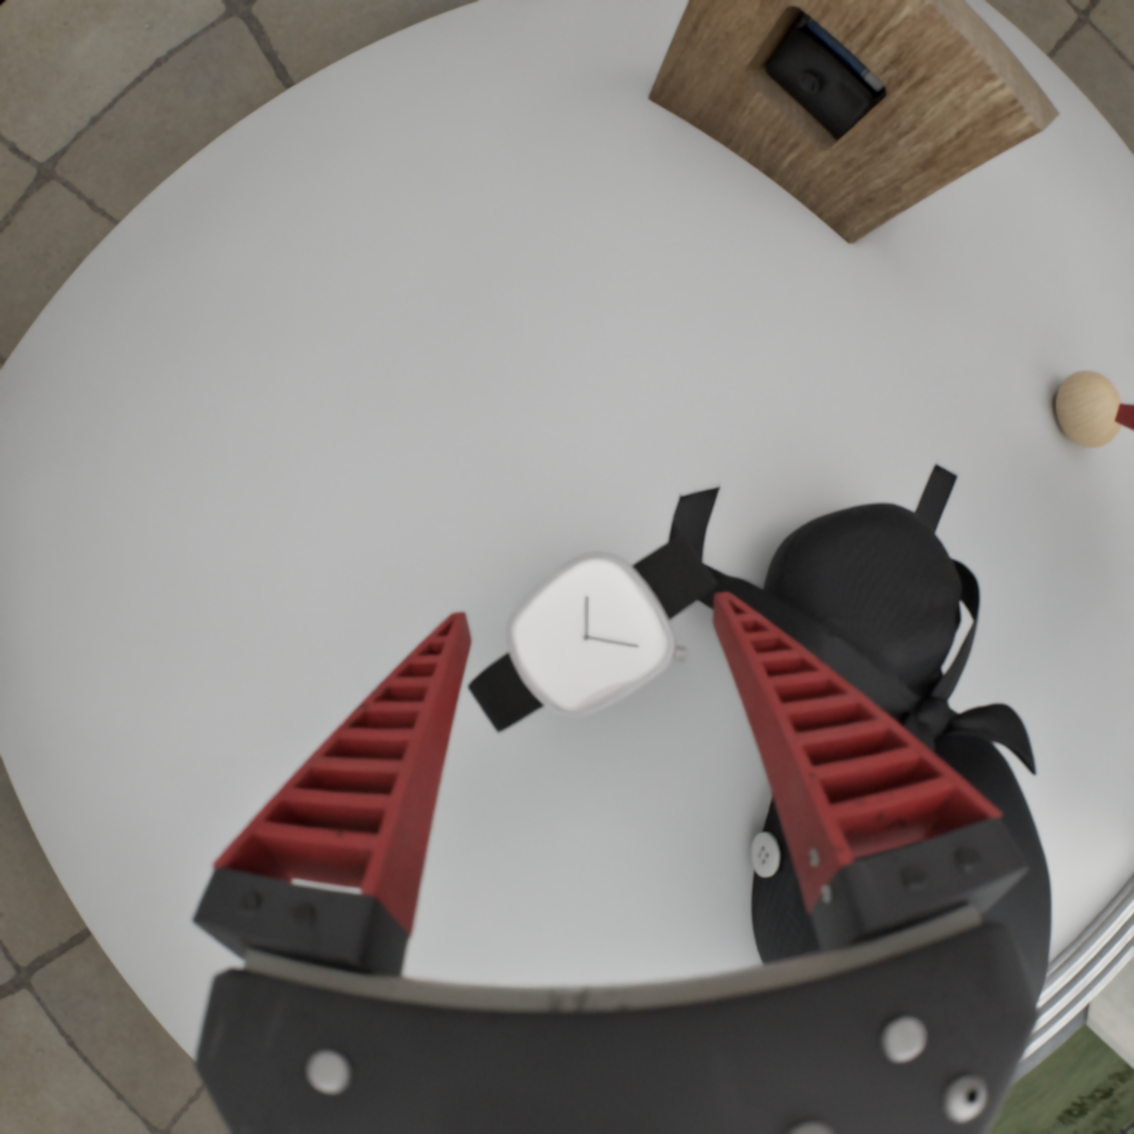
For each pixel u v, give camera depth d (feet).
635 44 0.743
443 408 0.757
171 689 0.781
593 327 0.748
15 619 0.808
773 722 0.321
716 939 0.741
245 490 0.772
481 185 0.755
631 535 0.747
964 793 0.228
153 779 0.785
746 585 0.621
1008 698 0.719
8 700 0.813
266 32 0.576
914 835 0.260
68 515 0.795
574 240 0.749
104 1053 0.559
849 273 0.730
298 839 0.248
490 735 0.755
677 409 0.744
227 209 0.779
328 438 0.765
